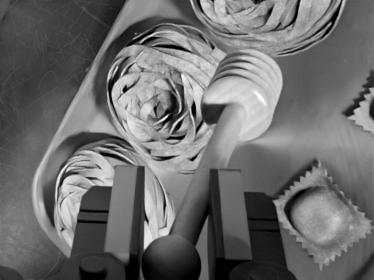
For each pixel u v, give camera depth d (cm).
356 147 50.5
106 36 61.6
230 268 16.4
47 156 65.1
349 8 49.2
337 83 50.6
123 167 19.6
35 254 70.9
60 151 65.4
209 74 52.1
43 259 70.4
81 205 19.0
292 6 46.8
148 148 56.0
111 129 62.8
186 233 18.5
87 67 63.4
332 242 51.8
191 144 53.1
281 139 53.7
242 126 24.7
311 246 53.1
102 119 63.2
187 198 19.9
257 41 49.3
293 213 52.5
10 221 72.3
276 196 54.7
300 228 52.2
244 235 17.0
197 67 52.2
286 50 49.8
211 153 21.8
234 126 23.3
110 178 58.5
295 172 53.5
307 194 51.9
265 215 18.3
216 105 24.8
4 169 71.5
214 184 18.8
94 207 18.9
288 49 49.7
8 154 70.9
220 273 16.5
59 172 62.1
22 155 69.8
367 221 50.2
